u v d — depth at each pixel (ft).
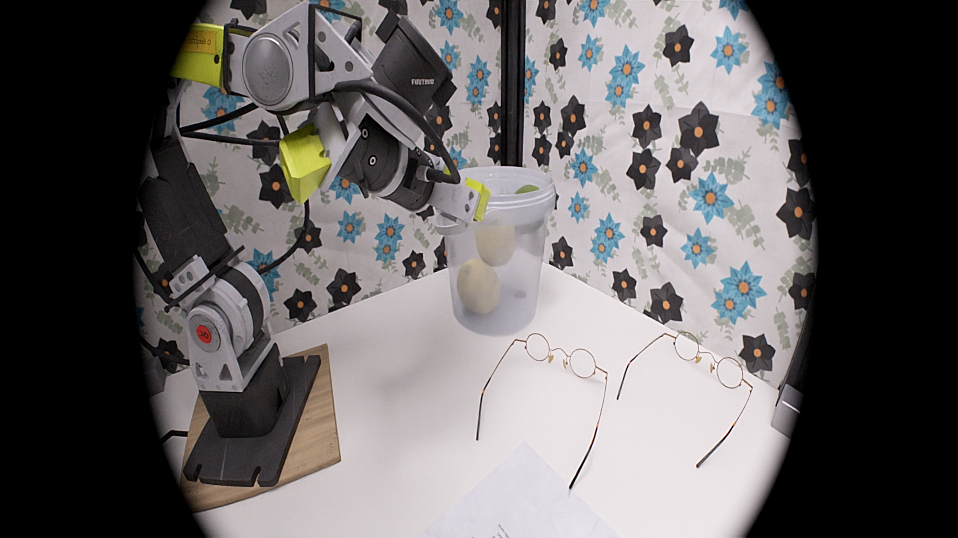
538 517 0.916
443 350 1.577
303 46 0.660
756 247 1.222
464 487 1.007
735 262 1.312
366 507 0.948
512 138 2.228
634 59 1.501
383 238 1.971
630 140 1.628
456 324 1.756
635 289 1.798
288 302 1.714
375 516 0.925
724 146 1.252
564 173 2.054
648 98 1.492
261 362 1.119
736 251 1.300
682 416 1.182
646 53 1.442
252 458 1.001
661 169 1.523
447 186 1.042
